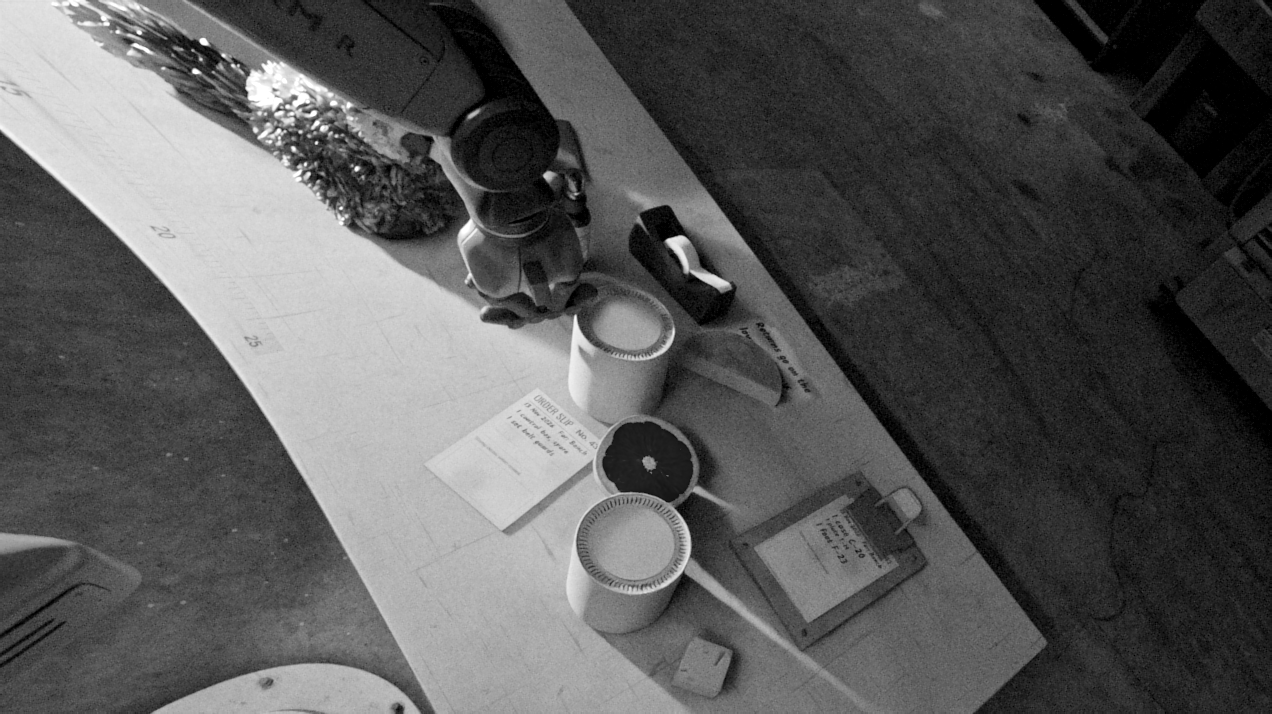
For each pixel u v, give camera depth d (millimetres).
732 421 825
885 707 732
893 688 746
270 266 700
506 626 629
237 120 762
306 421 644
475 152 405
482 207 456
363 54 337
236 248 697
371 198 732
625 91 1021
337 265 726
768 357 857
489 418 713
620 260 872
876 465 879
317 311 696
